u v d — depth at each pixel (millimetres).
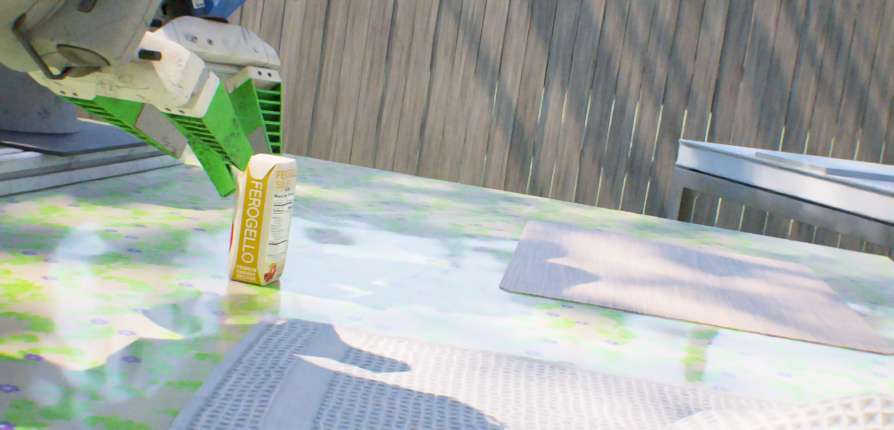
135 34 665
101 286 860
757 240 1683
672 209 2518
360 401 679
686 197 2499
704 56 6715
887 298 1341
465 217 1480
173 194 1319
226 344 761
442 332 879
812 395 853
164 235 1082
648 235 1566
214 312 836
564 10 6883
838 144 6596
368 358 771
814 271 1466
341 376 723
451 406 696
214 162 932
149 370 683
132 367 683
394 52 7157
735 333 1029
